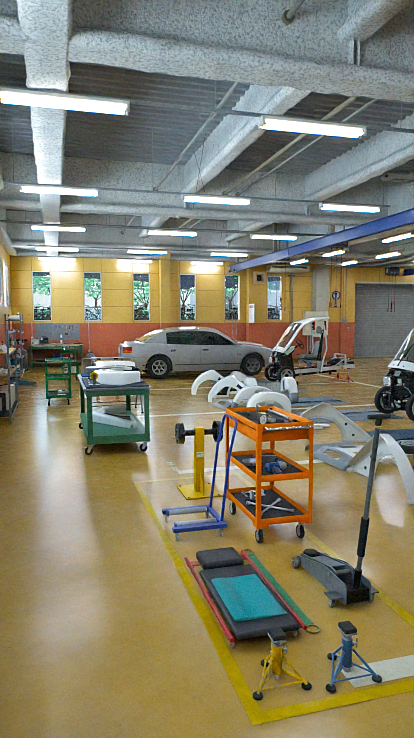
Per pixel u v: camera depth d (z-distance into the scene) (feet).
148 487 16.873
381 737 6.735
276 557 11.861
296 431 12.507
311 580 10.807
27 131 30.199
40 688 7.653
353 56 16.650
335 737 6.738
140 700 7.405
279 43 16.013
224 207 38.277
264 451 14.703
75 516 14.388
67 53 14.663
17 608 9.787
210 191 37.913
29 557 11.899
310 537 12.930
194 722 6.996
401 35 17.074
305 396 36.954
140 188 36.603
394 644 8.666
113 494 16.203
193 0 15.195
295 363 65.324
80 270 61.971
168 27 15.107
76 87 24.547
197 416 29.362
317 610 9.688
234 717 7.082
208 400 34.381
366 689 7.612
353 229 38.945
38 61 15.005
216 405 32.365
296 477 12.435
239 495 14.316
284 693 7.535
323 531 13.313
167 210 36.766
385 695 7.478
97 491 16.493
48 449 21.913
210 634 8.945
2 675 7.937
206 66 15.433
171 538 12.914
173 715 7.122
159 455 20.880
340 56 16.543
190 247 56.439
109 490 16.586
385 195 41.569
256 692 7.495
